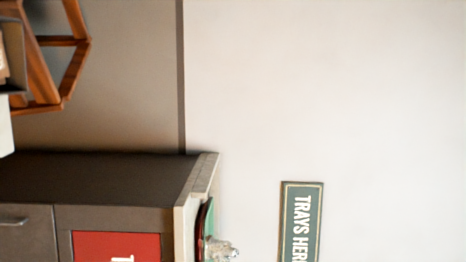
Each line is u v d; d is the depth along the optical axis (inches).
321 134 69.55
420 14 64.23
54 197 51.43
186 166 64.76
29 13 67.03
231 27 66.05
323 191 71.37
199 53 67.28
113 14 66.44
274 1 64.79
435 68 66.08
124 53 67.85
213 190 72.06
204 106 69.35
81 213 49.41
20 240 50.68
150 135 71.01
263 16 65.42
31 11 66.94
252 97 68.60
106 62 68.35
